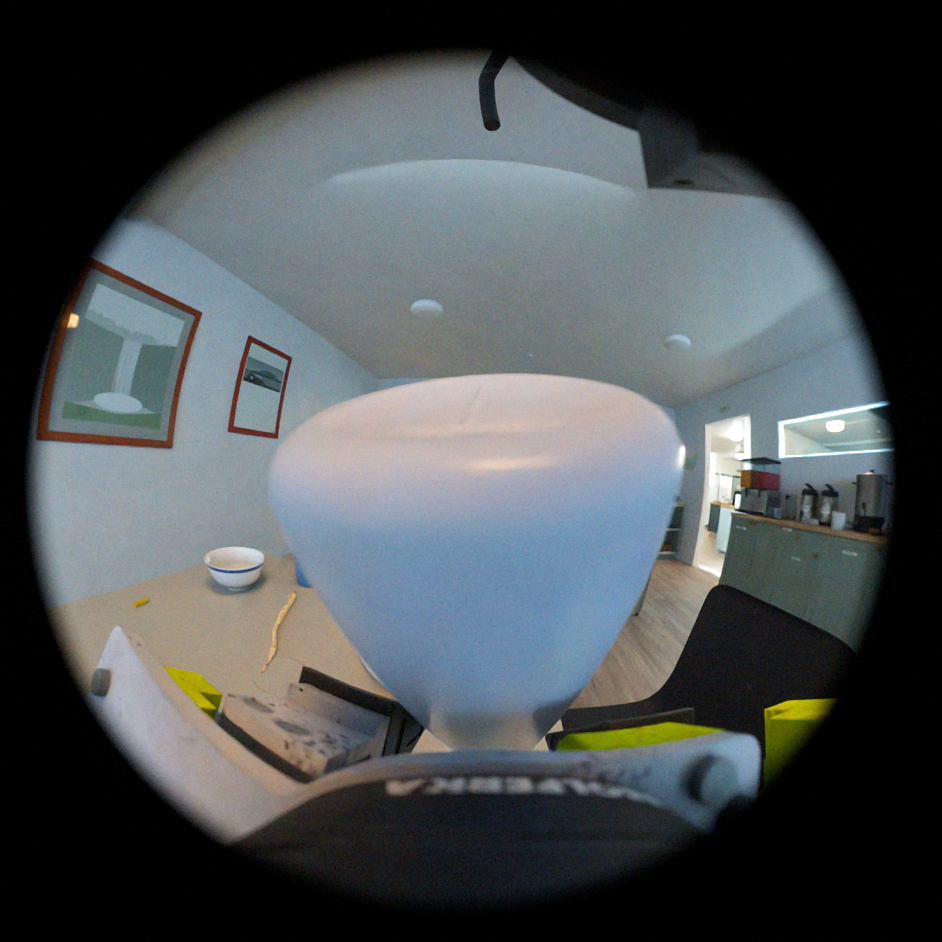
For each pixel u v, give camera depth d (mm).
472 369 3773
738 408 2099
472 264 1526
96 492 591
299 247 1172
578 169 599
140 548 881
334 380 3164
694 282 1044
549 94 278
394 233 1196
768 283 673
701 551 3697
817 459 989
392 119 413
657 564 3152
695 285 1065
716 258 759
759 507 1544
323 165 588
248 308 1531
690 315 1398
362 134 465
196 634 239
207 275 1009
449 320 2411
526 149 552
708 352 1773
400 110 375
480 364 3550
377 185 786
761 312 920
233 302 1352
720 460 6934
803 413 1114
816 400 944
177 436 1176
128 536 798
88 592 477
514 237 1196
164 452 1079
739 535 1718
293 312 2042
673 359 2196
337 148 511
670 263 992
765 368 1490
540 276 1559
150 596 254
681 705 368
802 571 877
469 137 519
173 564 1142
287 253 1199
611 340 2258
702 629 431
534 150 550
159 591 281
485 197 892
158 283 681
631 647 1350
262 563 454
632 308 1631
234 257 1050
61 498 385
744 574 1534
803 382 1059
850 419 1201
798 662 157
